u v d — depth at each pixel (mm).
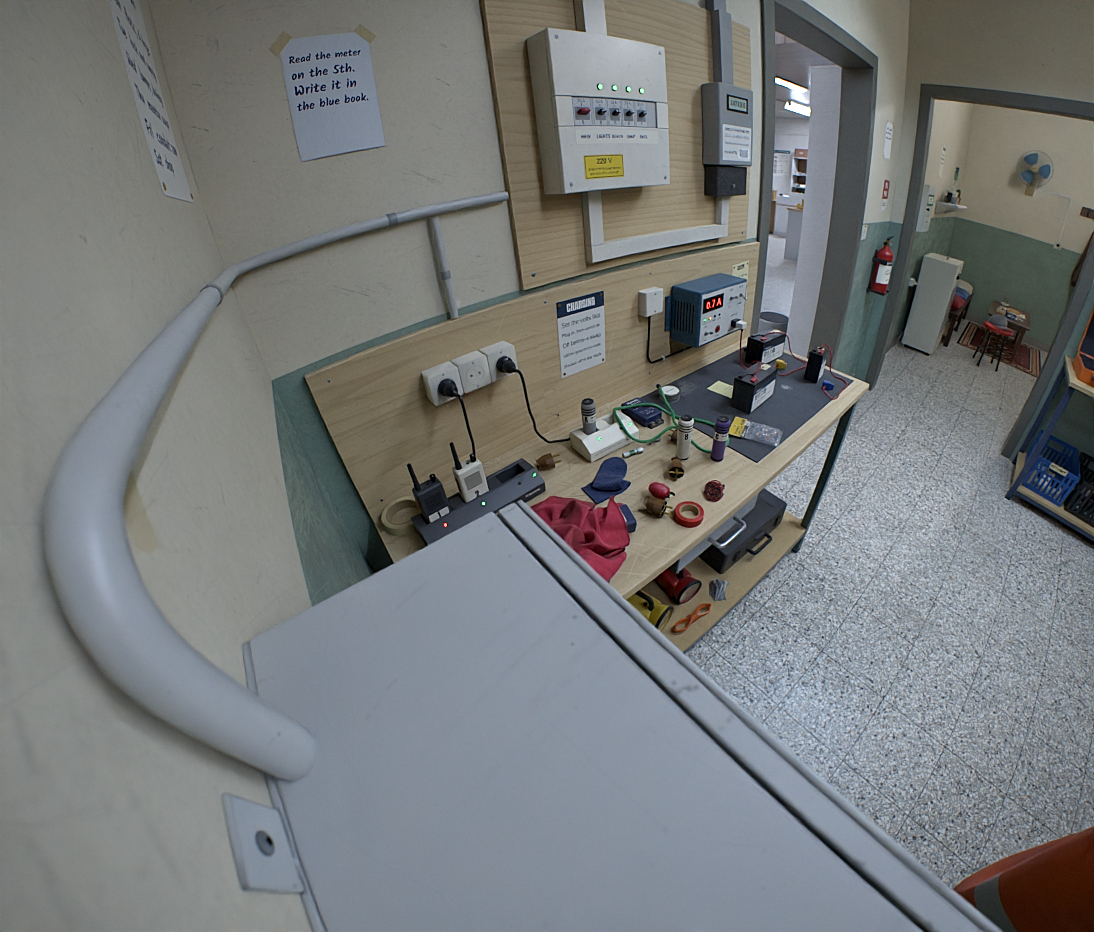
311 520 477
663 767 102
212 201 476
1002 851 601
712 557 1496
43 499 64
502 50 579
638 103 713
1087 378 1147
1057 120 1919
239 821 74
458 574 167
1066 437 1533
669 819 90
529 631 144
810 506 1543
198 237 383
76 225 105
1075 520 1334
